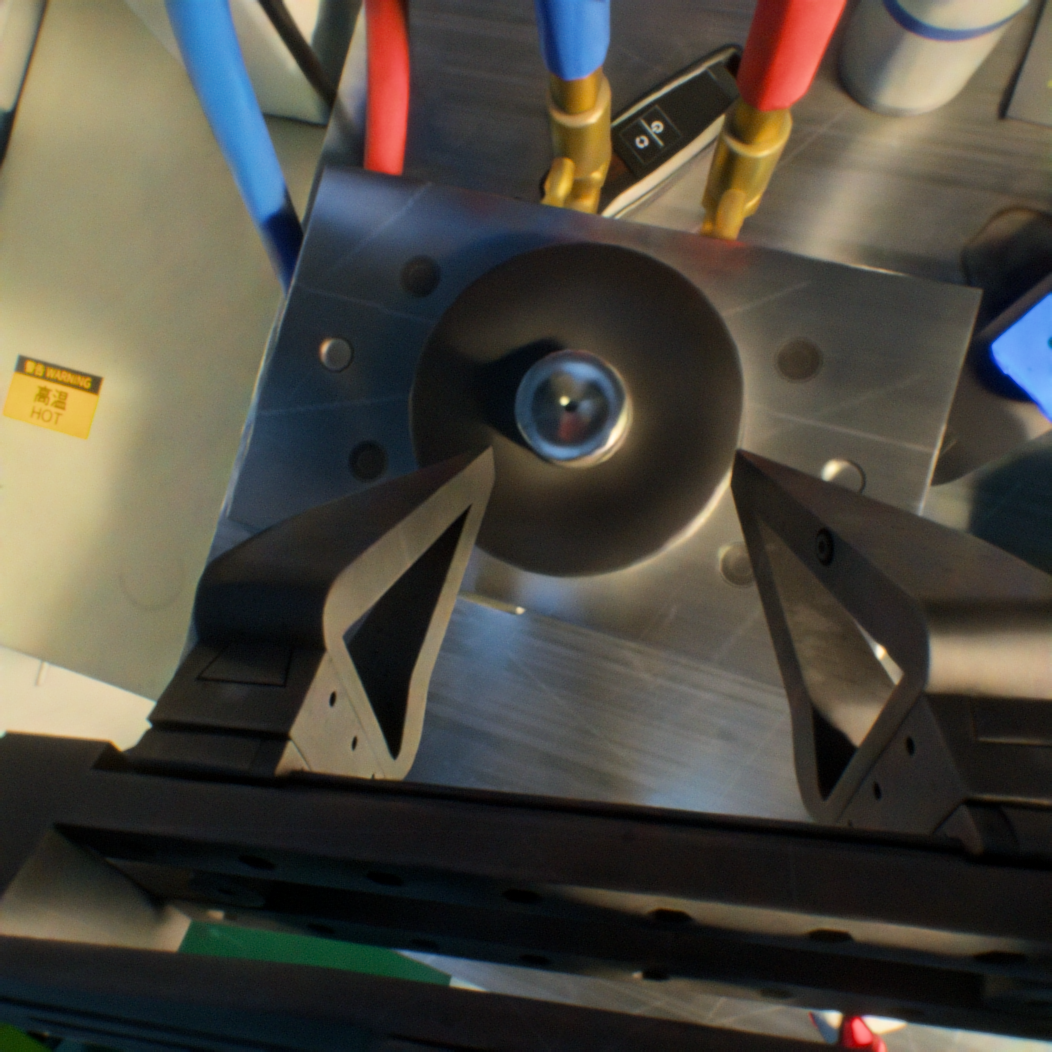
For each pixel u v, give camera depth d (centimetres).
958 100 29.9
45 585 45.3
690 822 6.3
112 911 7.4
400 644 11.4
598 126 20.3
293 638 7.9
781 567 11.6
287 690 7.4
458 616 32.4
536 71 33.2
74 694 70.8
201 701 7.4
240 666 7.8
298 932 8.5
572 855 5.9
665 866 5.8
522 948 7.4
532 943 7.4
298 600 7.8
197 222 44.8
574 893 5.8
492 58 33.6
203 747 7.0
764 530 12.2
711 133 29.9
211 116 17.3
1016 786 6.0
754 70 16.1
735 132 18.9
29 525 45.8
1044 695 6.6
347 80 34.8
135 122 46.0
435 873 6.0
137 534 44.4
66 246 46.4
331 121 34.8
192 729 7.3
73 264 46.2
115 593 44.4
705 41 31.9
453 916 7.7
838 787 9.0
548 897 6.0
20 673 63.1
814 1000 7.2
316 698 7.6
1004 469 28.8
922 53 26.5
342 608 8.2
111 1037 6.8
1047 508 28.5
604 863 5.8
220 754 6.9
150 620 43.9
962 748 6.3
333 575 7.9
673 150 29.9
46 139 47.1
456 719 32.2
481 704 32.0
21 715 64.6
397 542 9.7
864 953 5.9
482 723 32.0
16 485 46.1
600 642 31.3
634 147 30.0
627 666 31.0
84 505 45.1
